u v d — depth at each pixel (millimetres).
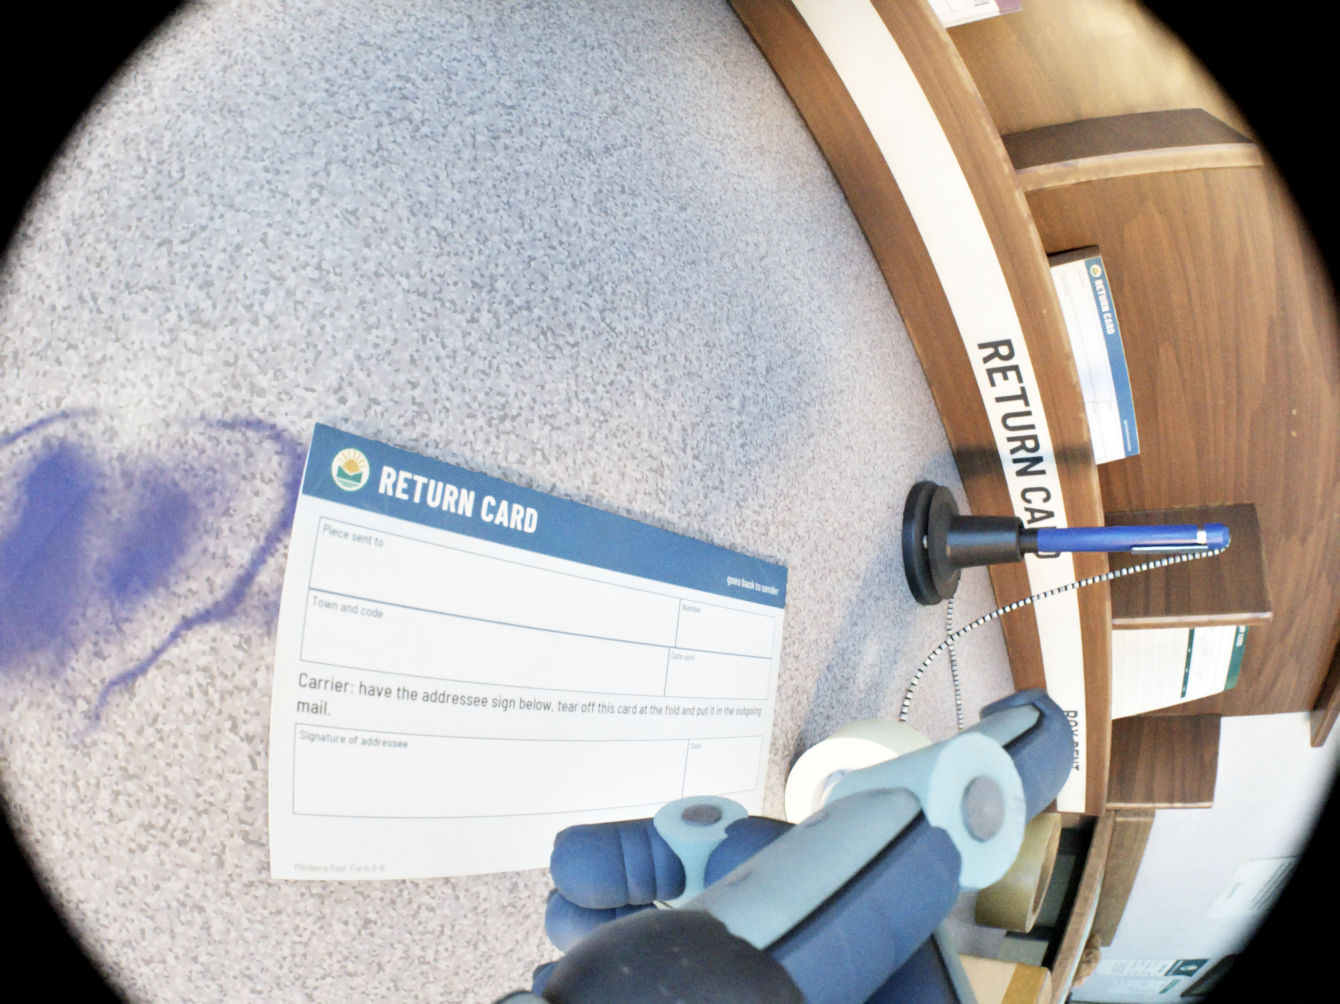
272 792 94
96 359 74
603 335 161
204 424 91
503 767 132
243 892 87
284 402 103
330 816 102
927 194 249
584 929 76
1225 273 257
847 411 252
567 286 153
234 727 92
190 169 83
